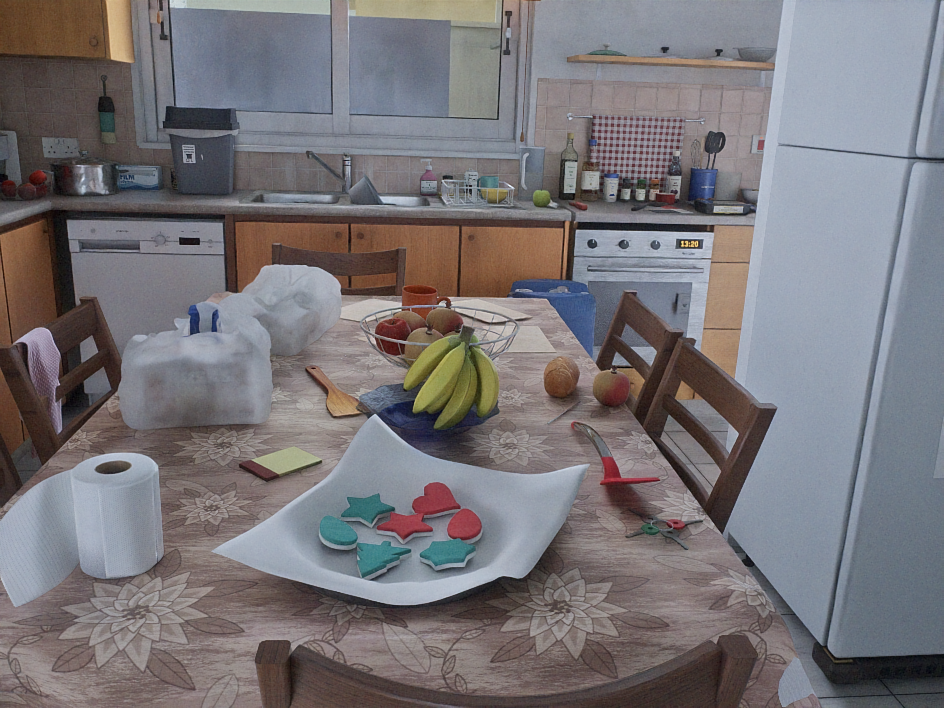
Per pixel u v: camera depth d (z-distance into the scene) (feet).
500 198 11.782
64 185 11.268
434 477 4.143
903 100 5.802
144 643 3.026
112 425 4.878
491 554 3.567
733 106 13.270
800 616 7.187
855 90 6.386
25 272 10.130
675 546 3.744
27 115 12.268
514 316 7.674
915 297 5.835
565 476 3.998
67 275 11.670
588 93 12.988
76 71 12.169
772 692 3.338
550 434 4.978
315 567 3.251
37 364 5.349
